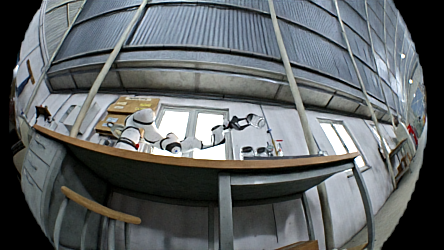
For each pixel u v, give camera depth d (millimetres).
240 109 1769
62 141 369
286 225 794
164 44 1578
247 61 1686
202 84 1807
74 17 1477
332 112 2038
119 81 1665
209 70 1646
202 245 670
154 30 1752
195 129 1505
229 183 424
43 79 1166
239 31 1905
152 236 653
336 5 2078
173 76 1703
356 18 2303
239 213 873
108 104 1525
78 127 905
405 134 1271
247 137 1439
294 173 473
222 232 305
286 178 456
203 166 421
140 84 1759
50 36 1004
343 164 510
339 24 2329
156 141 870
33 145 264
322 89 1828
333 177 1118
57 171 300
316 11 2233
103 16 1729
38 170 210
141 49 1584
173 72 1661
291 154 1327
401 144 829
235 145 1345
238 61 1664
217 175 484
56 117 1149
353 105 2057
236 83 1802
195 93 1834
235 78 1747
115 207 727
